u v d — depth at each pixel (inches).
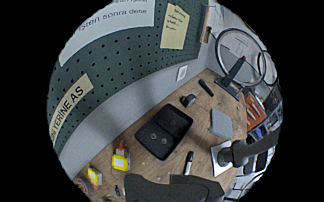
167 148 10.73
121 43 3.48
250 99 21.84
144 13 2.21
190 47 10.04
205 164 9.11
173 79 14.96
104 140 8.79
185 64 14.67
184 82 20.77
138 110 12.23
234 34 13.85
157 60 7.49
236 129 13.08
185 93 18.40
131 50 4.56
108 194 3.46
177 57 9.65
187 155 10.24
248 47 12.04
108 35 2.23
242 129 13.01
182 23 5.01
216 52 18.34
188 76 20.36
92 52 2.23
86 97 3.65
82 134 4.81
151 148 10.53
